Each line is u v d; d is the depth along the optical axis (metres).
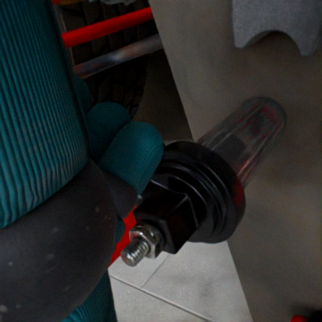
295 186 0.207
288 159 0.200
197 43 0.200
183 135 1.512
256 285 0.286
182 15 0.197
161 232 0.116
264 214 0.236
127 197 0.073
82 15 0.484
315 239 0.218
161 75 1.411
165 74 1.394
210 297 0.610
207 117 0.225
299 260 0.237
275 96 0.185
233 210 0.121
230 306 0.575
